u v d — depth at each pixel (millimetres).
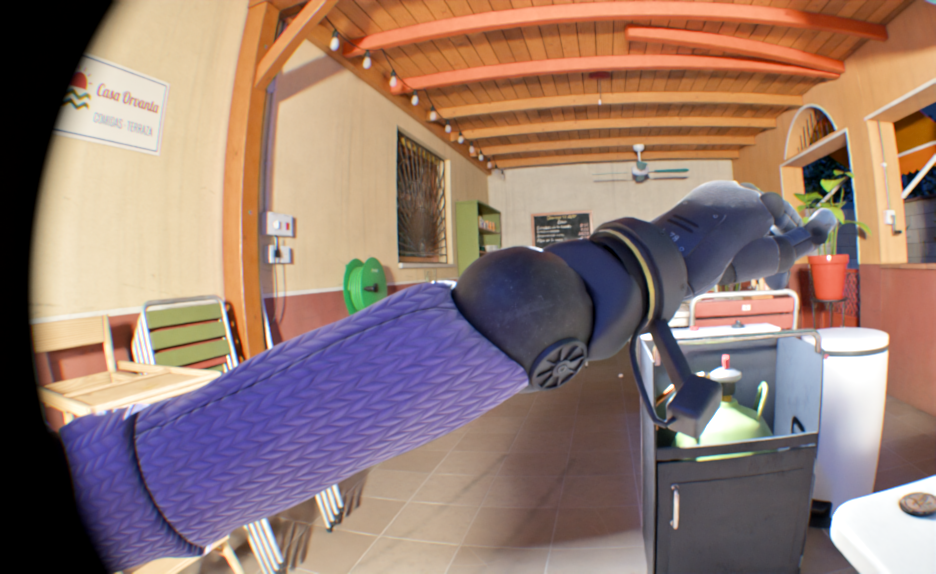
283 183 2187
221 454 145
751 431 1148
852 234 7056
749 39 2937
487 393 203
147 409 145
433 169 4818
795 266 4934
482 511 1867
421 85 3392
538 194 7057
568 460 2429
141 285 1212
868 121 2944
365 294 2802
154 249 1283
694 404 211
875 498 371
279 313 2149
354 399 173
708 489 1083
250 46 1652
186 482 135
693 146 6264
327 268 2667
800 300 4950
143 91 1109
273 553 1138
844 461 1474
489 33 2821
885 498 366
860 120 3037
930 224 5326
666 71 3628
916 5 1972
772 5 2411
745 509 1081
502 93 4002
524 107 4188
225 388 158
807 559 1296
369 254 3254
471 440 2774
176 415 145
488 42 2958
